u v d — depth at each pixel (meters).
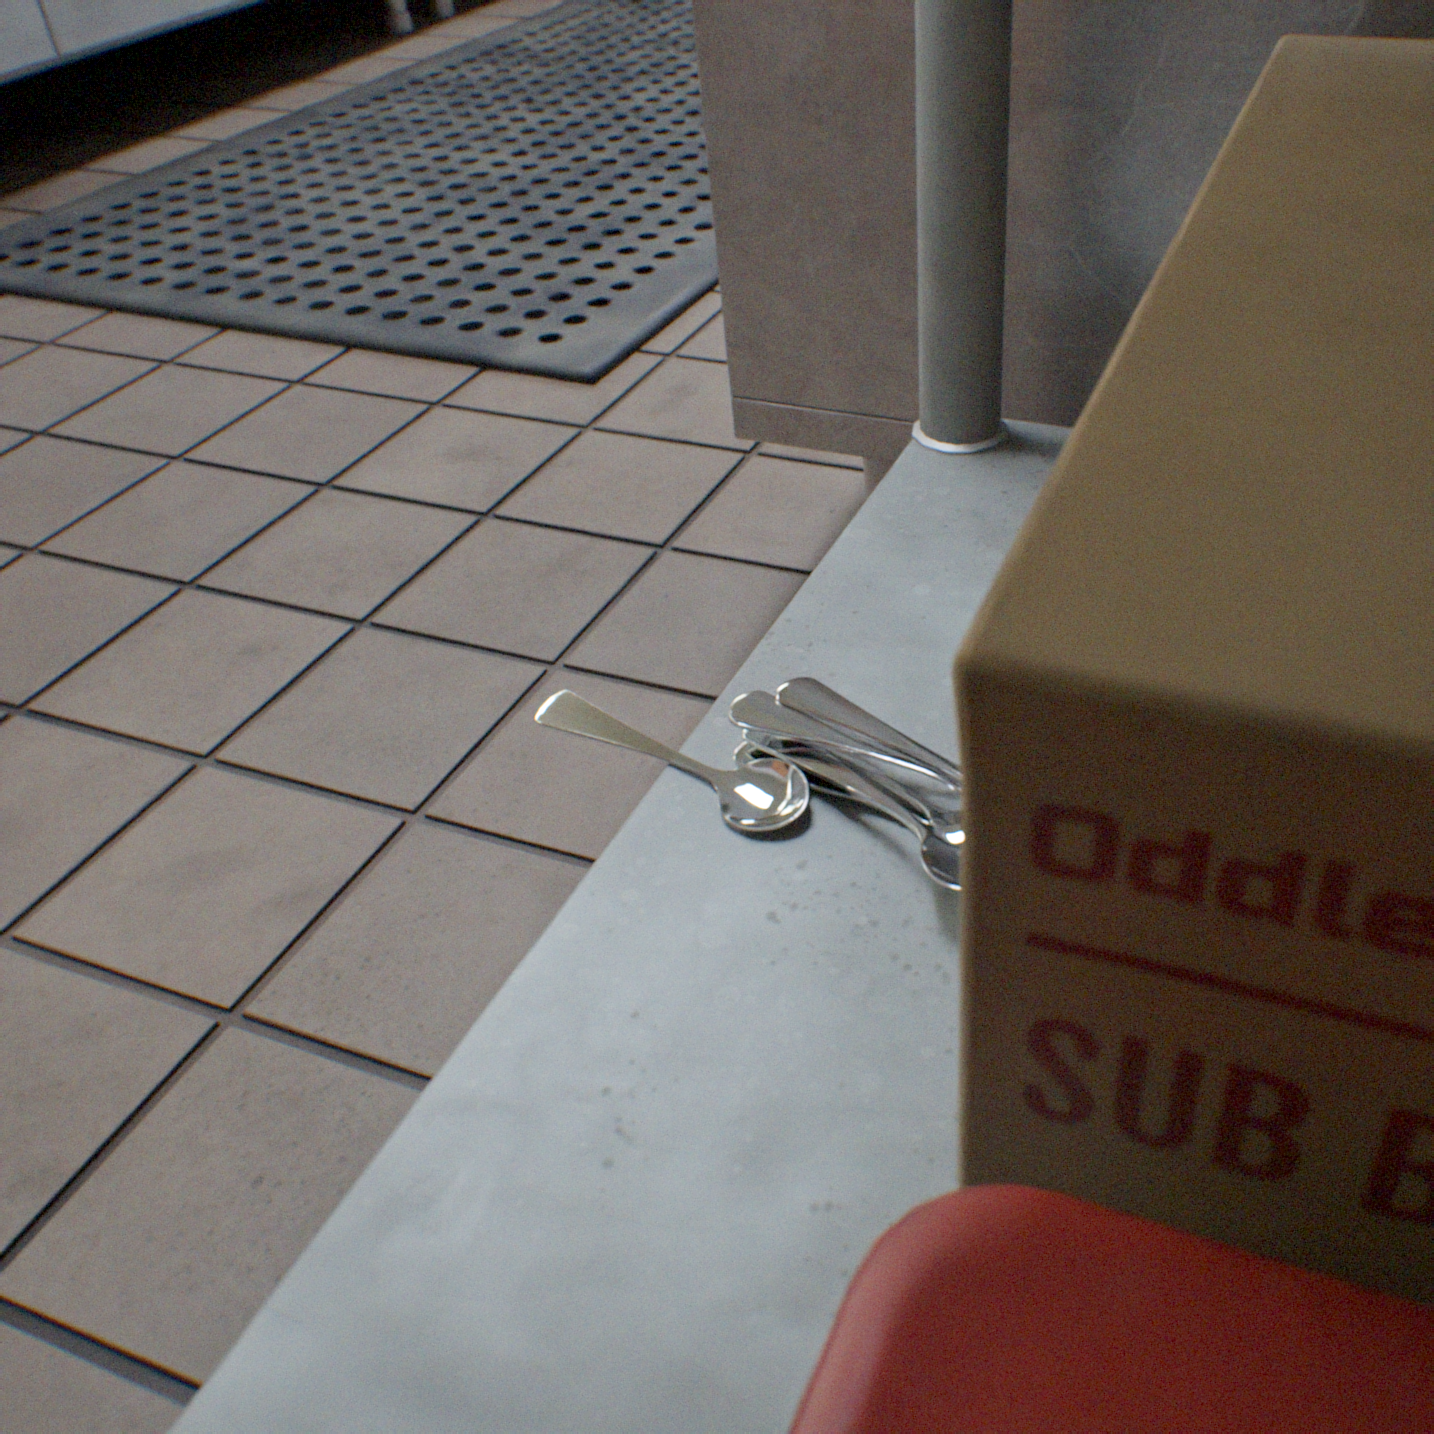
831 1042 0.404
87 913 0.762
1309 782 0.207
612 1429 0.319
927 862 0.432
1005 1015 0.263
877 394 0.846
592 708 0.535
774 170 0.786
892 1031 0.406
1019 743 0.222
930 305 0.652
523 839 0.798
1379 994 0.227
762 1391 0.324
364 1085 0.664
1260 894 0.224
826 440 0.879
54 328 1.441
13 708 0.922
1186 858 0.226
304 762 0.860
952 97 0.590
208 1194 0.620
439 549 1.058
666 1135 0.381
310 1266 0.354
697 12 0.750
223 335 1.409
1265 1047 0.244
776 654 0.559
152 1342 0.565
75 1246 0.601
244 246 1.586
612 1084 0.395
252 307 1.436
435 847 0.795
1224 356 0.301
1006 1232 0.242
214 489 1.148
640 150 1.826
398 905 0.759
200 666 0.946
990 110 0.596
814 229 0.798
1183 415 0.280
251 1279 0.586
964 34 0.575
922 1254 0.239
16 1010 0.709
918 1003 0.414
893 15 0.713
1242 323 0.315
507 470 1.155
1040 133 0.720
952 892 0.450
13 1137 0.647
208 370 1.351
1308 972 0.230
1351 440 0.269
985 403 0.678
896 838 0.471
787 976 0.425
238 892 0.771
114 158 1.928
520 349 1.325
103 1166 0.633
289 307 1.432
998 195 0.621
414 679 0.925
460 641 0.960
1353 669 0.211
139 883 0.780
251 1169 0.629
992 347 0.663
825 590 0.595
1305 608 0.224
